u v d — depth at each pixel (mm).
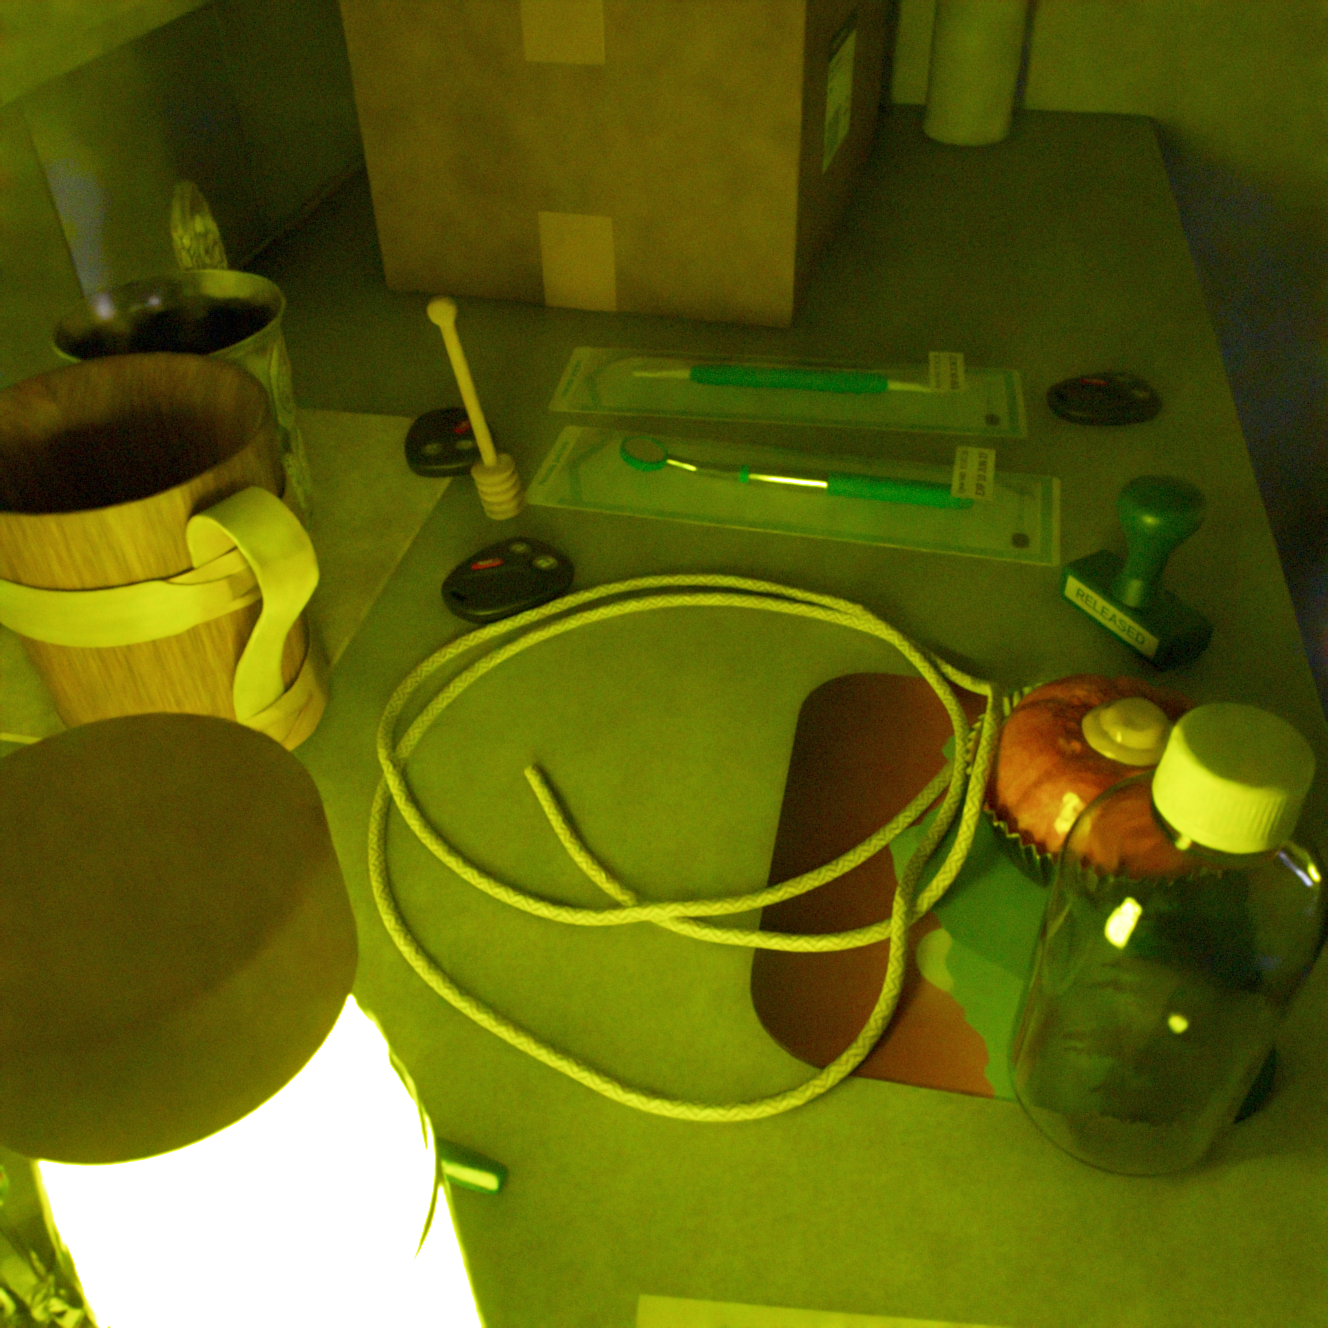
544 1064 367
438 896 416
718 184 690
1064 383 657
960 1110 353
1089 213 868
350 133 956
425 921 408
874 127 957
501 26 668
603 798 449
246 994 158
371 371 706
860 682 490
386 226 762
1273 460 1207
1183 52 1001
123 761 183
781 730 474
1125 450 625
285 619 401
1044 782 391
